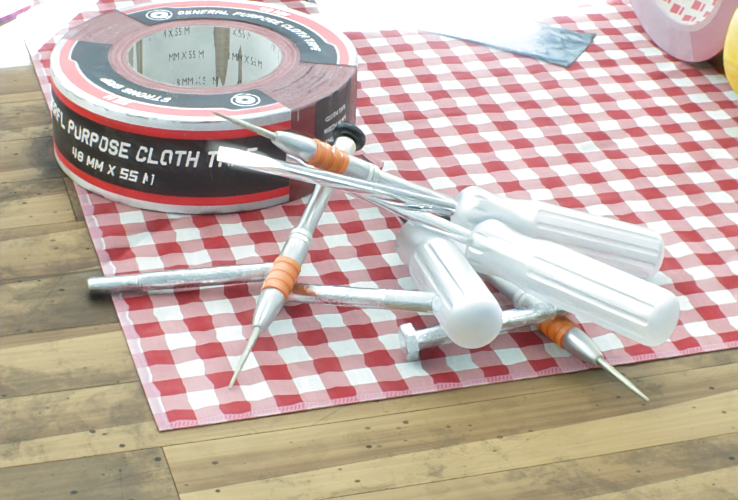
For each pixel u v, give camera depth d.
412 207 0.737
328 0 1.025
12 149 0.848
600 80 0.943
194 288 0.740
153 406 0.664
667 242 0.791
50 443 0.642
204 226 0.787
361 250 0.774
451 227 0.725
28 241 0.771
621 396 0.684
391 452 0.647
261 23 0.870
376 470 0.637
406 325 0.696
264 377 0.685
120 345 0.702
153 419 0.659
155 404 0.666
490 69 0.950
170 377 0.682
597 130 0.889
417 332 0.696
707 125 0.900
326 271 0.757
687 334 0.724
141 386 0.677
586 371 0.699
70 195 0.809
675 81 0.947
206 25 0.867
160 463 0.635
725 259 0.779
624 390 0.688
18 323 0.712
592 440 0.658
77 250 0.766
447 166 0.847
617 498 0.627
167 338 0.706
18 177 0.823
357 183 0.728
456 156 0.857
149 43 0.856
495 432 0.660
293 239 0.720
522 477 0.636
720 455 0.652
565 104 0.915
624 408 0.677
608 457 0.649
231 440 0.649
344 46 0.849
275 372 0.688
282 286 0.704
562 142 0.875
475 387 0.686
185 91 0.799
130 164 0.788
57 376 0.681
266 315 0.696
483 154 0.860
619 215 0.811
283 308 0.729
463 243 0.723
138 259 0.759
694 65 0.967
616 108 0.913
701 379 0.696
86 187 0.810
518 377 0.691
